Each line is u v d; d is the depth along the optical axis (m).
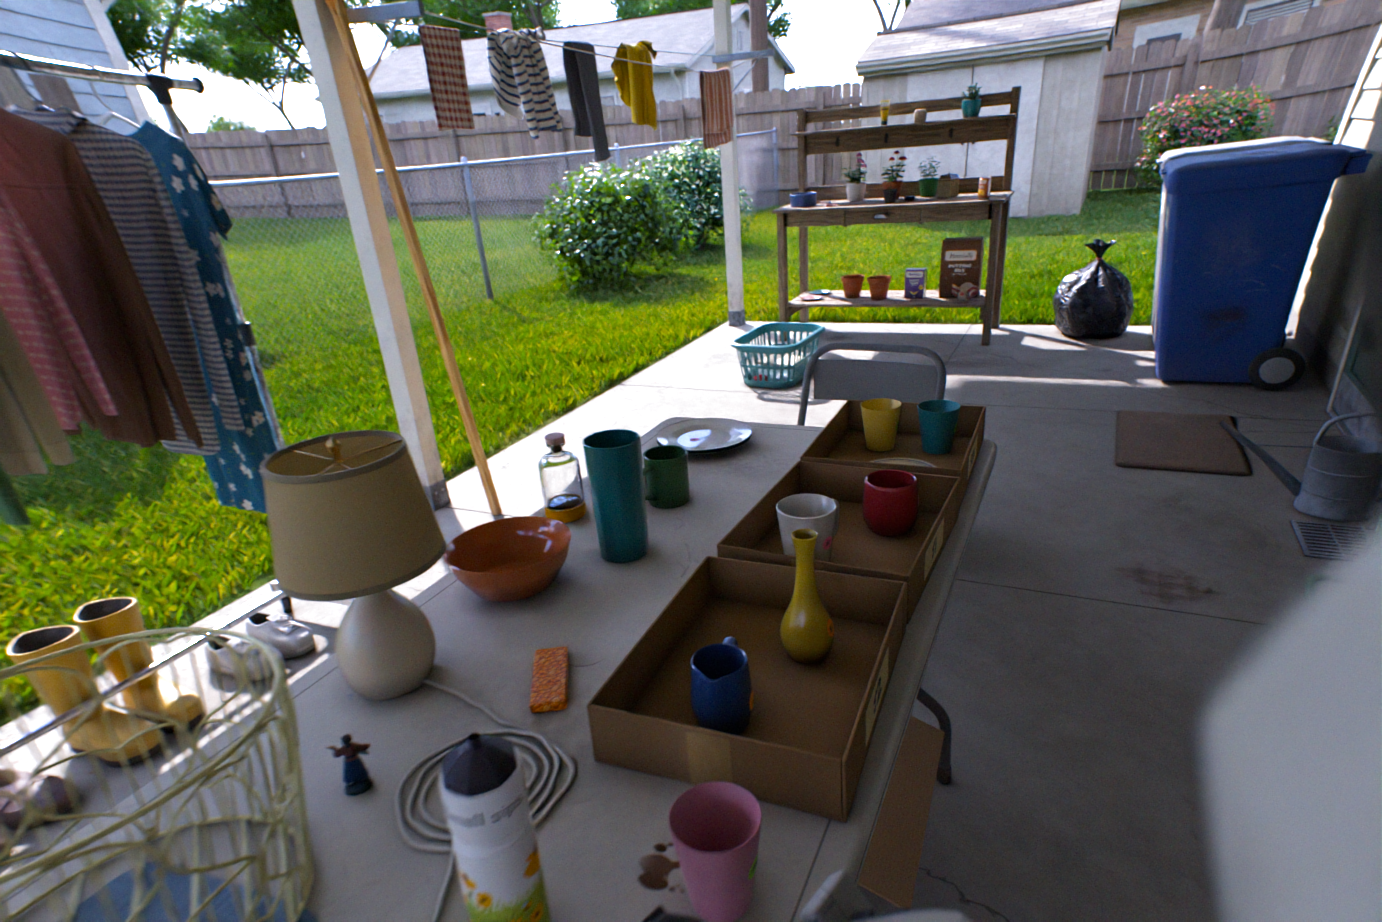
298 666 2.484
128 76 2.068
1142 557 2.726
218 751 0.994
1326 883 0.073
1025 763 1.917
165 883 0.825
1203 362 4.188
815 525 1.211
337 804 0.897
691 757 0.865
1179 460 3.378
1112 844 1.705
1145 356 4.765
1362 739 0.079
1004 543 2.870
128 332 1.957
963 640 2.364
